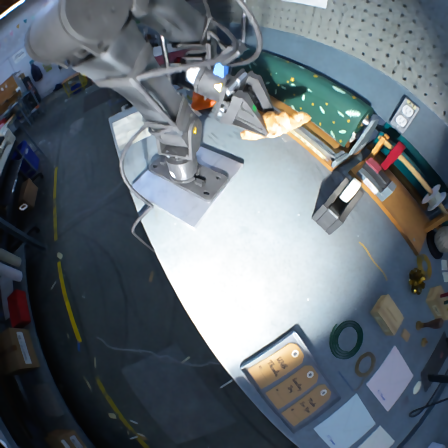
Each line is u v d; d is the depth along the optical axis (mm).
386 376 199
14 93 1695
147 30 1442
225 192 403
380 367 214
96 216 1368
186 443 579
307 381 221
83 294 1051
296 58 532
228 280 315
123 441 497
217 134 501
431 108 240
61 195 1477
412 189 496
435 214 362
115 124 548
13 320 576
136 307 1053
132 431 573
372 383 199
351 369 225
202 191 373
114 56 94
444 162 274
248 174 430
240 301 298
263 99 326
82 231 1295
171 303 1084
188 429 650
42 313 907
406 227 355
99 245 1246
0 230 1089
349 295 298
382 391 182
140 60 119
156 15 116
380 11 165
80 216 1364
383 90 347
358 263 328
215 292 305
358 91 424
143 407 705
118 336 943
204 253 338
